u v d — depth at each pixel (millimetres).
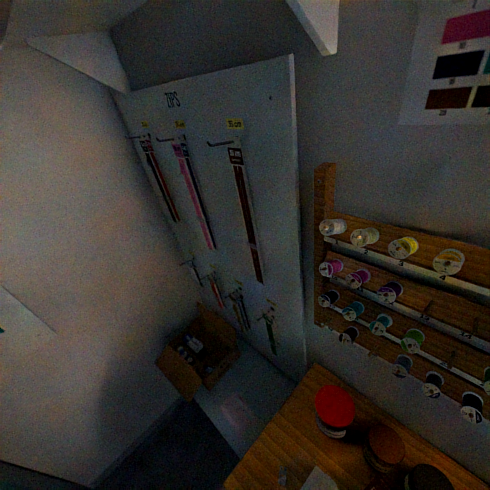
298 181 455
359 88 314
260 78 385
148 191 1046
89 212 918
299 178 462
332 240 443
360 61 298
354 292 511
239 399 1069
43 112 739
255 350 1240
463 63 239
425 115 281
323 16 272
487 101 242
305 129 399
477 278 305
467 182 289
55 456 1182
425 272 350
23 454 1068
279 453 647
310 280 612
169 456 1497
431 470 505
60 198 842
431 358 428
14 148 723
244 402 1056
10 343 872
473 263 306
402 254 318
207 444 1510
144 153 794
